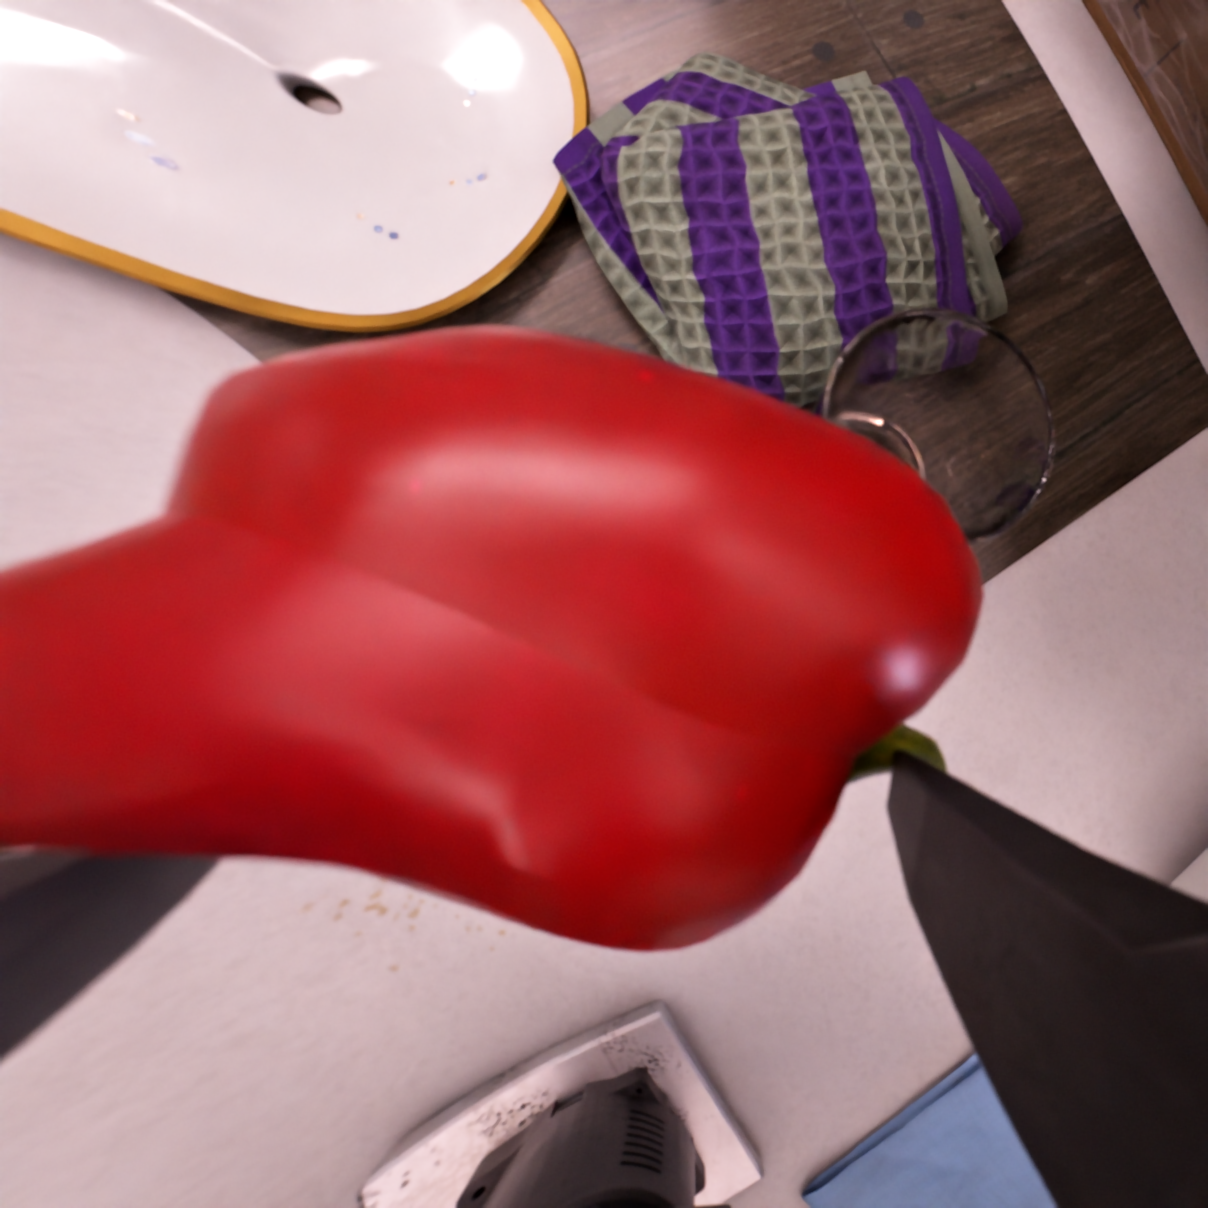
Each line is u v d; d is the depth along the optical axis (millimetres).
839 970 325
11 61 238
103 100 241
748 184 271
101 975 83
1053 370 371
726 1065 304
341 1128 256
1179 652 397
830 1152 319
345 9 257
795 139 278
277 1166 253
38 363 237
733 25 313
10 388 236
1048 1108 90
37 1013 80
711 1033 303
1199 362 404
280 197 247
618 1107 258
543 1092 264
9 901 74
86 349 239
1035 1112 92
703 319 276
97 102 240
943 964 109
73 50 241
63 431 237
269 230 246
